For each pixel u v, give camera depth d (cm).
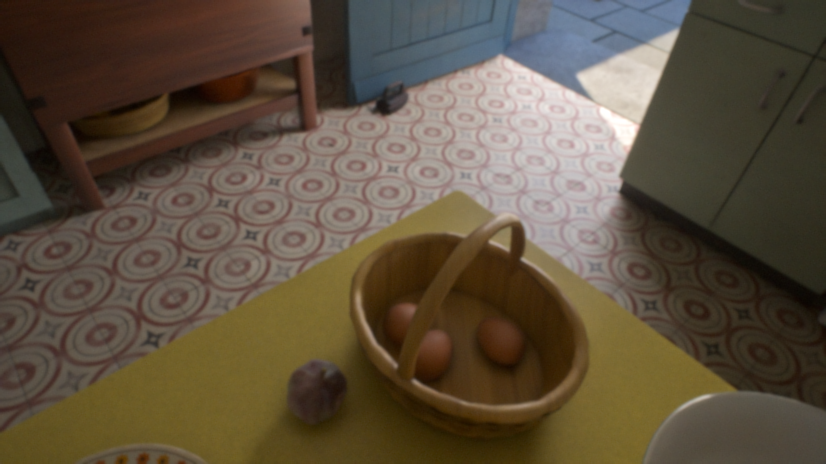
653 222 187.9
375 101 238.0
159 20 155.3
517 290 56.1
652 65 280.8
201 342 54.0
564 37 300.4
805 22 129.1
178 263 161.4
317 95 238.9
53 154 191.8
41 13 135.5
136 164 195.3
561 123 233.2
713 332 153.7
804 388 141.7
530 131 227.0
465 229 68.6
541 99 247.8
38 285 152.3
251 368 52.1
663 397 52.4
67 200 179.1
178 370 51.5
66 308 147.1
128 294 151.8
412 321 41.1
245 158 201.7
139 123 179.0
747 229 161.8
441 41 245.0
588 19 323.2
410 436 48.0
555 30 307.0
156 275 157.5
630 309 158.2
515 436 48.6
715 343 150.9
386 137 217.5
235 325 55.7
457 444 47.7
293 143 210.7
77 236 167.2
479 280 58.4
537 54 282.1
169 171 193.5
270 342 54.5
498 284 57.5
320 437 47.5
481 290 58.9
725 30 143.2
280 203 184.1
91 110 156.7
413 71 242.5
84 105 154.7
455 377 52.0
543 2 289.8
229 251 166.2
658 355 56.0
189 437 46.8
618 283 165.6
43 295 149.9
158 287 154.2
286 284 60.2
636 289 164.2
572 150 218.2
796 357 148.9
